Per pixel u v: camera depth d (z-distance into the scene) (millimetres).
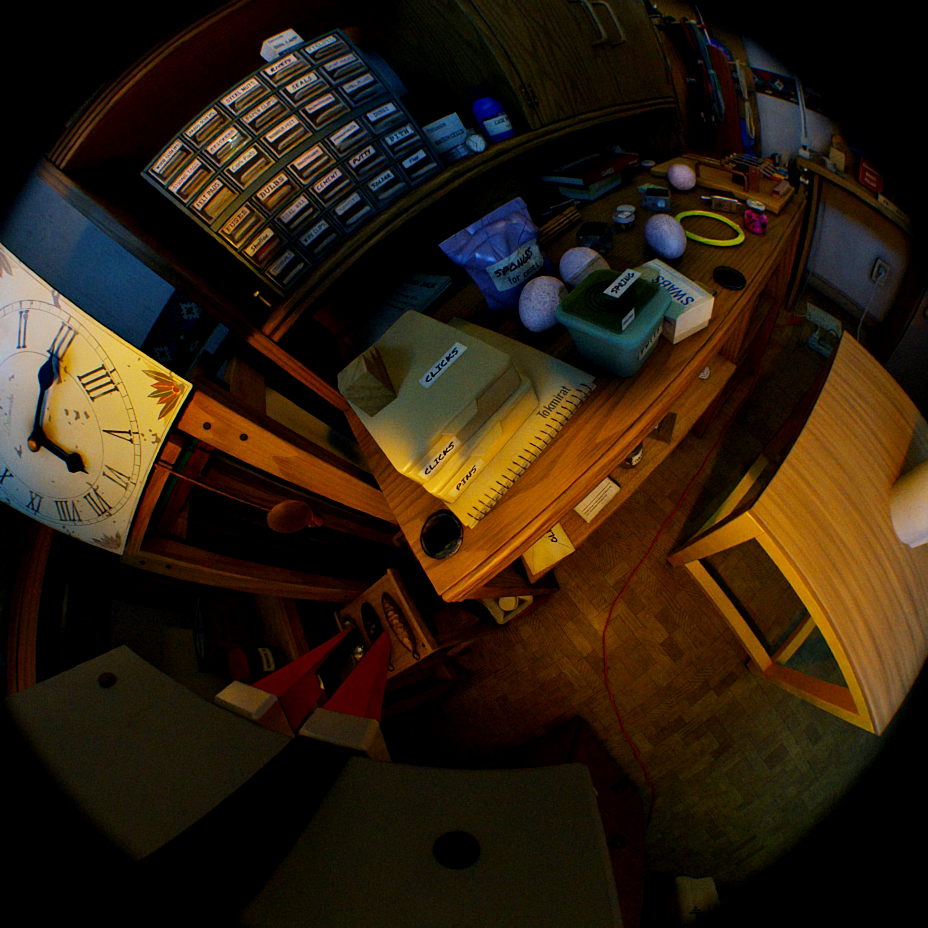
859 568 116
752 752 297
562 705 661
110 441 132
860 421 152
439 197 297
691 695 502
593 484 260
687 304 213
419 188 285
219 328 469
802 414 352
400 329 317
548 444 278
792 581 194
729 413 728
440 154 305
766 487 227
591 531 501
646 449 503
